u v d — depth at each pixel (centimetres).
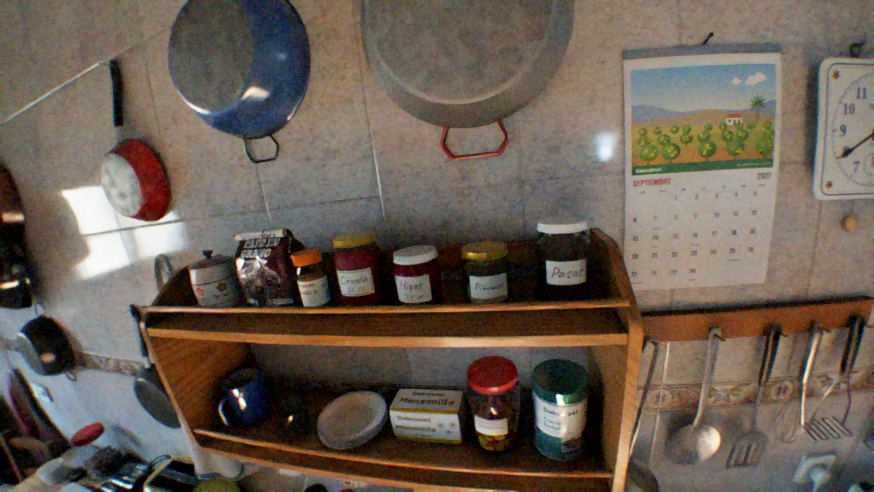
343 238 46.5
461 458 49.9
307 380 71.0
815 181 38.3
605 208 49.2
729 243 46.4
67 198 72.0
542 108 46.9
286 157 56.6
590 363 54.2
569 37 43.0
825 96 34.8
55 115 65.4
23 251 82.9
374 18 42.6
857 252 42.6
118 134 58.9
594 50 43.4
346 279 45.6
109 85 59.7
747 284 48.0
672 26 40.4
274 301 51.1
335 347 66.6
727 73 40.2
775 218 44.4
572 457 47.0
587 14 42.2
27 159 72.0
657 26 40.8
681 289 50.4
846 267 43.7
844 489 54.5
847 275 43.9
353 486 58.8
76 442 87.7
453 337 37.7
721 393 53.9
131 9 53.9
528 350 58.5
